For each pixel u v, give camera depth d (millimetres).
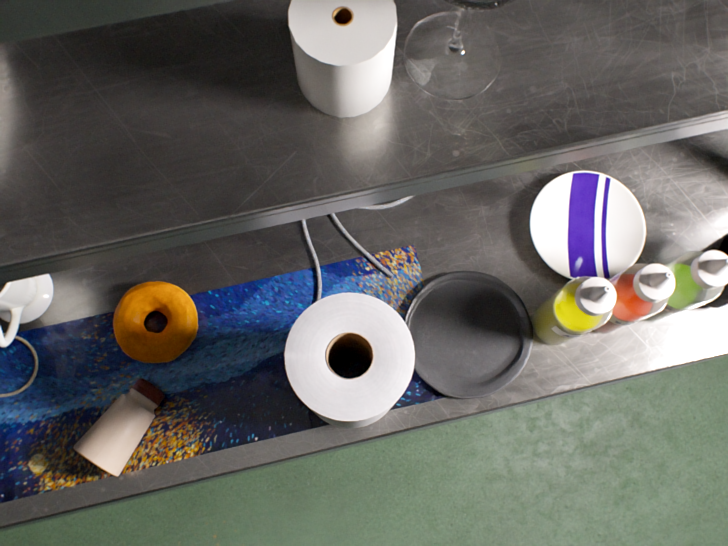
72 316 958
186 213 555
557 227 992
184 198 558
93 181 558
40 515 908
